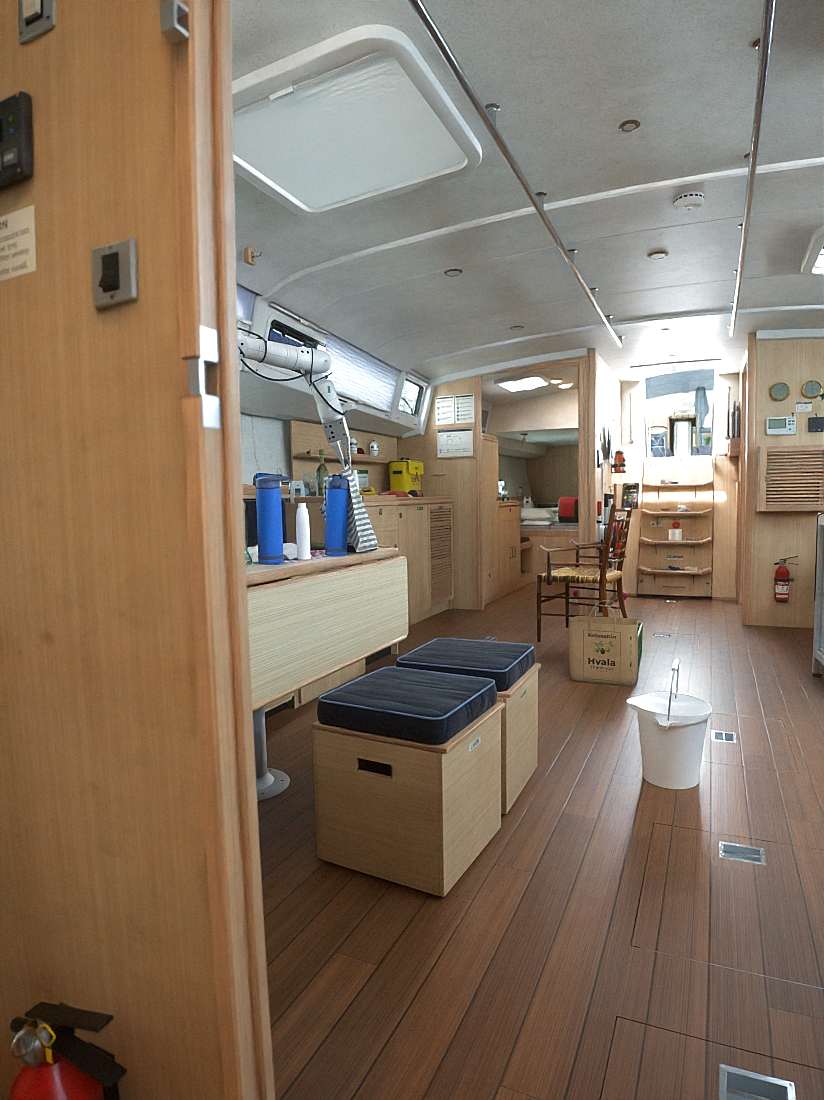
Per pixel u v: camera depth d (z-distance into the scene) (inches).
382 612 84.81
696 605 205.85
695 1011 43.50
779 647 147.63
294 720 105.99
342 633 75.66
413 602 180.65
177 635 21.90
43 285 23.37
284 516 137.97
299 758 90.24
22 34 22.71
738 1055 39.62
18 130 22.63
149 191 20.84
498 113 71.68
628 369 217.97
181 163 19.70
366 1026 43.18
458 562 208.21
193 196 19.64
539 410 256.54
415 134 74.12
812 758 85.42
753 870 60.24
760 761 85.20
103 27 21.18
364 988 46.76
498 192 90.19
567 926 53.28
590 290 132.61
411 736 57.31
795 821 69.03
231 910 21.75
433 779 56.53
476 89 67.34
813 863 60.85
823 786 77.05
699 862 62.04
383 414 182.07
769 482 163.83
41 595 24.82
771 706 107.07
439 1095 37.70
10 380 24.58
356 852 61.37
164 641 22.19
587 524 190.02
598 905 55.97
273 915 55.51
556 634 167.74
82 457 23.17
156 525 21.88
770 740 92.34
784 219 97.11
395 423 192.72
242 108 66.73
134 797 23.56
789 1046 40.03
